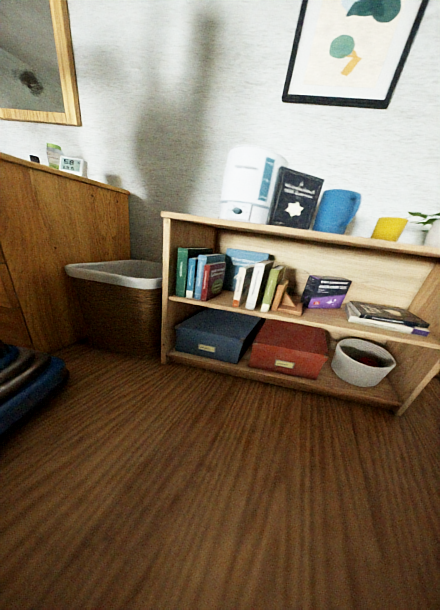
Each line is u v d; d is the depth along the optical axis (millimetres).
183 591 295
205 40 625
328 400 706
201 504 392
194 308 850
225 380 733
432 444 591
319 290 697
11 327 643
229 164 534
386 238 528
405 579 335
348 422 627
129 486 404
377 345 827
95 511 363
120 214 834
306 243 786
